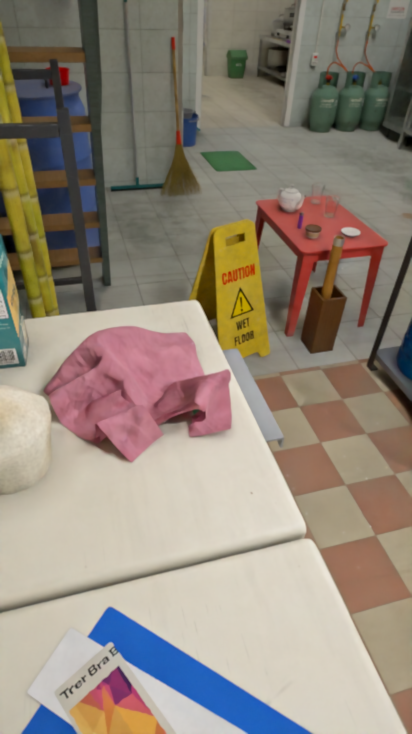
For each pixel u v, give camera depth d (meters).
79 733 0.396
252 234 1.904
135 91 3.418
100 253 2.428
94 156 1.839
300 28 4.894
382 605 1.340
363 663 0.446
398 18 5.083
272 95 6.937
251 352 2.129
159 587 0.494
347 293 2.655
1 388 0.536
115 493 0.581
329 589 0.499
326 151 4.804
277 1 7.622
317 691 0.427
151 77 3.387
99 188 1.988
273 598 0.490
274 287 2.679
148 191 3.766
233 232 1.847
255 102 6.514
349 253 2.101
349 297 2.623
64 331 0.834
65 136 0.740
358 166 4.456
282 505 0.576
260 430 0.693
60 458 0.619
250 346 2.112
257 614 0.477
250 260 1.944
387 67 5.388
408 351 2.094
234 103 6.417
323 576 0.510
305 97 5.364
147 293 2.582
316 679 0.435
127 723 0.402
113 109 3.455
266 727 0.405
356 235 2.120
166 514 0.561
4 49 0.946
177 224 3.297
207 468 0.615
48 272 1.277
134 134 3.528
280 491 0.591
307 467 1.705
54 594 0.494
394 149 4.946
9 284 0.691
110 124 3.514
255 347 2.133
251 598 0.489
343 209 2.401
